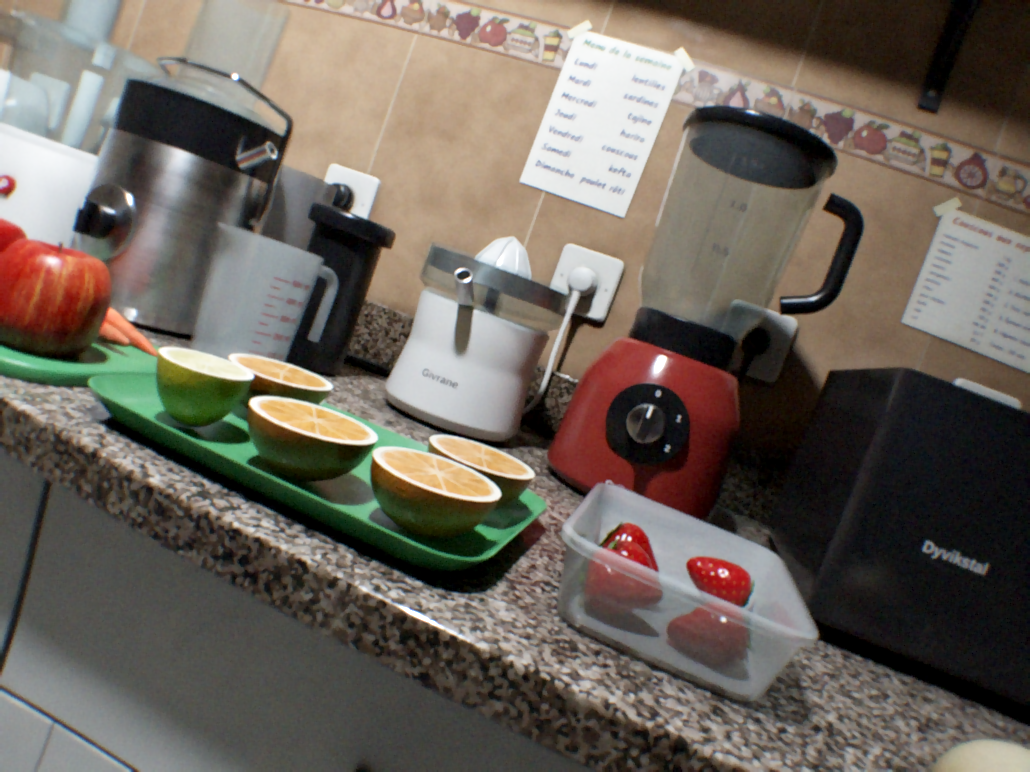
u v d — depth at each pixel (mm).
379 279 983
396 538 338
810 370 849
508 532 434
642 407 598
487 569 386
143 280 641
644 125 893
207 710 367
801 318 852
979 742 309
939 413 446
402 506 359
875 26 826
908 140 819
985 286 799
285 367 527
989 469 439
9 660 402
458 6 953
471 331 675
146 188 630
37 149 744
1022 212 789
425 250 967
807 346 850
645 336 653
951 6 802
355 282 750
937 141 811
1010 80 791
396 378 709
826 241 844
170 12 1070
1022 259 788
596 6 908
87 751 389
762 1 858
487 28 943
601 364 659
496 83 941
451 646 303
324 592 317
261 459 420
